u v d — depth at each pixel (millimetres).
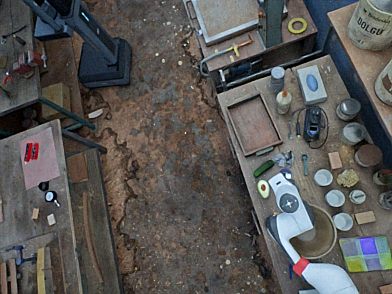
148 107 2946
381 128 1551
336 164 1597
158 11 3233
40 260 1826
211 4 2016
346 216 1495
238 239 2434
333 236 1433
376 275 1447
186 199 2617
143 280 2516
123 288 2535
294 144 1698
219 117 2752
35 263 1886
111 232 2476
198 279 2422
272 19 1624
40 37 2301
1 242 2007
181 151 2746
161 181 2711
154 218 2636
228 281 2368
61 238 1917
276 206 1632
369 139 1617
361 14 927
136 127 2917
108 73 2861
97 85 3045
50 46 3194
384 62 1003
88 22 2376
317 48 2059
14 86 2269
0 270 1954
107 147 2917
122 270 2571
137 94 3014
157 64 3056
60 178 2036
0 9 2534
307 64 1807
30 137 2183
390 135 943
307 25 1874
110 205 2742
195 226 2539
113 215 2711
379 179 1552
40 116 2976
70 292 1811
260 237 2396
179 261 2492
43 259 1823
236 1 1978
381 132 1565
